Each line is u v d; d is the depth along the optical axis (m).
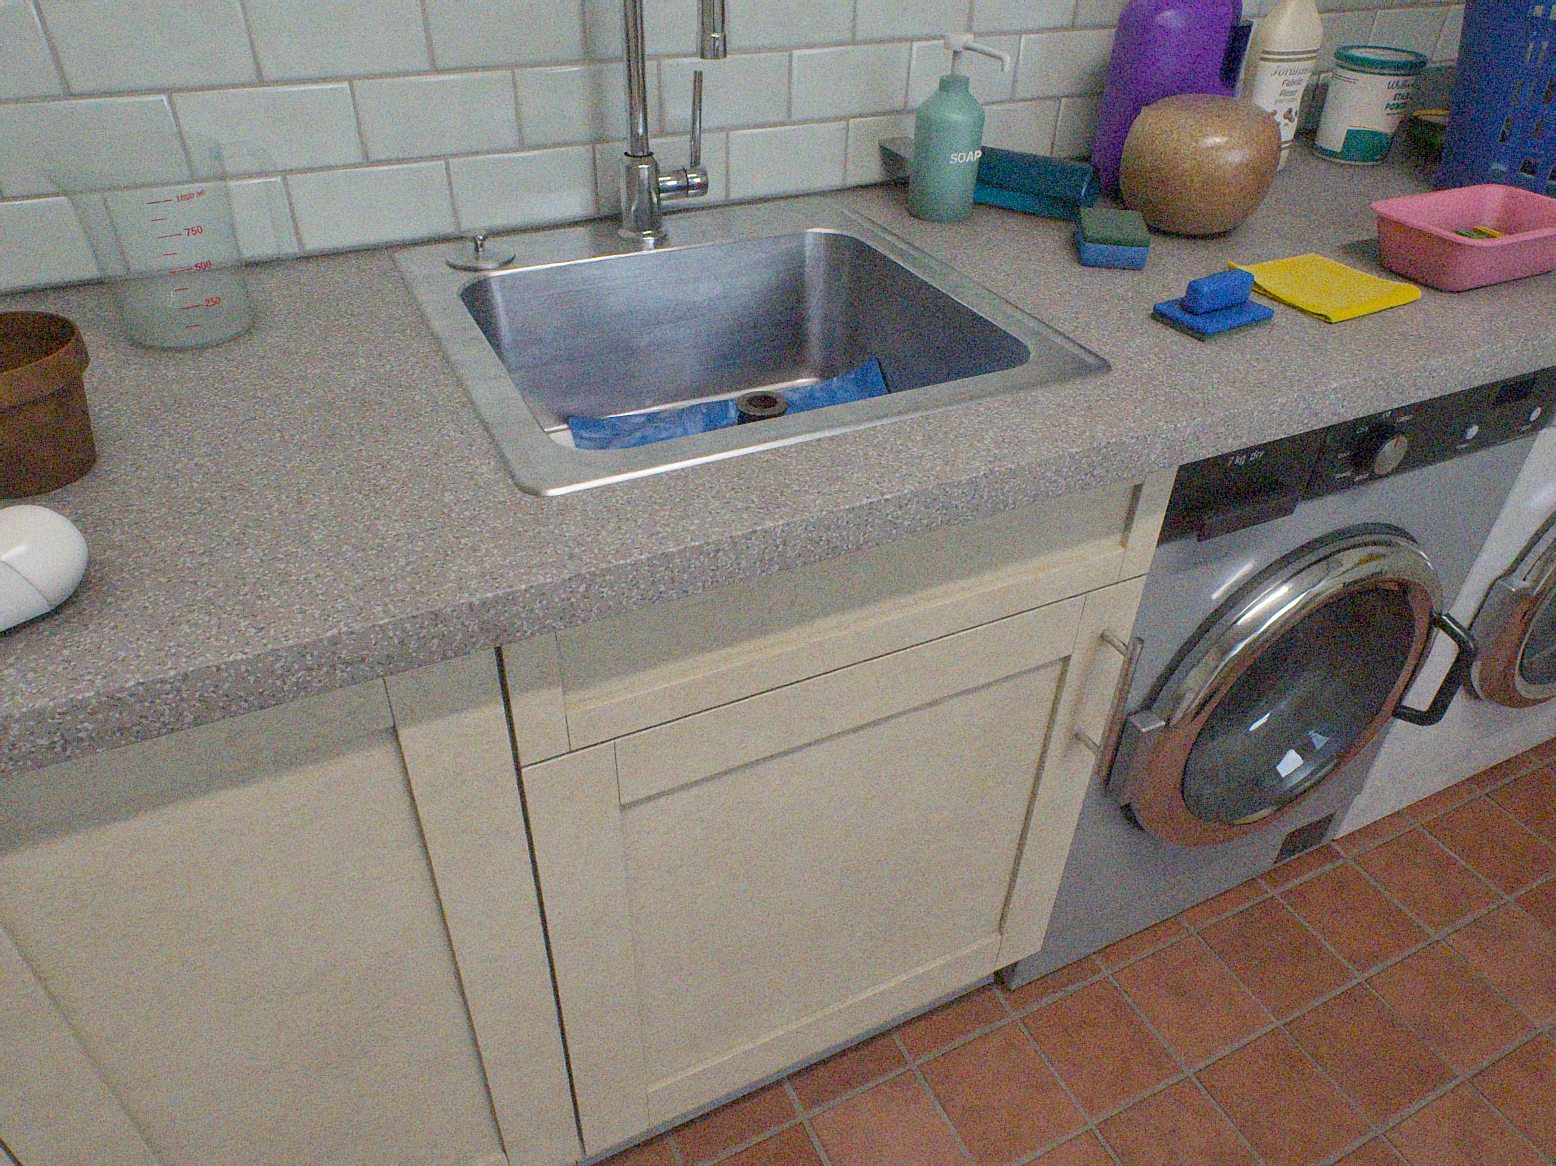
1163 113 1.106
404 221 1.071
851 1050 1.362
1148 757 1.161
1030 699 1.013
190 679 0.566
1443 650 1.422
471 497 0.704
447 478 0.723
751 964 1.052
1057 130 1.356
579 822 0.819
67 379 0.669
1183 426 0.814
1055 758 1.076
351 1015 0.837
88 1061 0.733
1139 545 0.941
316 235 1.042
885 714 0.914
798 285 1.176
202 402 0.803
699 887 0.945
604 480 0.721
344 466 0.733
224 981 0.758
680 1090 1.110
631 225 1.097
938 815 1.053
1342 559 1.109
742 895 0.981
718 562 0.683
